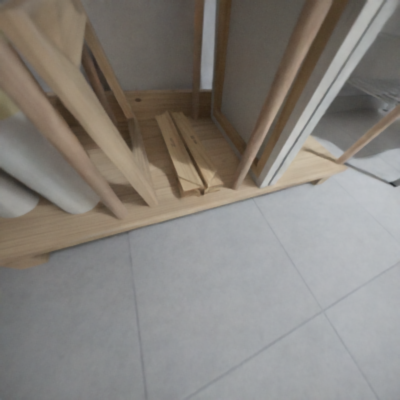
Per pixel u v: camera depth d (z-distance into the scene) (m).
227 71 0.363
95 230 0.256
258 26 0.244
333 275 0.321
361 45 0.150
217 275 0.293
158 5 0.313
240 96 0.344
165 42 0.361
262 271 0.308
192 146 0.352
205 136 0.442
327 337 0.261
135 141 0.331
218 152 0.409
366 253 0.360
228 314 0.261
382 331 0.276
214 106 0.452
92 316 0.239
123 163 0.189
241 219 0.369
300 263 0.327
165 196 0.310
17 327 0.222
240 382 0.219
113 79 0.307
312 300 0.290
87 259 0.281
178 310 0.256
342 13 0.136
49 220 0.255
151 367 0.216
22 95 0.104
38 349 0.213
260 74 0.269
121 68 0.371
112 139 0.160
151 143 0.396
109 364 0.213
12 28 0.088
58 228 0.250
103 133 0.152
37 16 0.098
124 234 0.315
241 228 0.356
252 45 0.267
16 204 0.240
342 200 0.447
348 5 0.131
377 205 0.454
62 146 0.139
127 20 0.315
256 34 0.252
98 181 0.189
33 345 0.214
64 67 0.110
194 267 0.296
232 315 0.261
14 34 0.089
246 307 0.270
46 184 0.199
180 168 0.308
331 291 0.303
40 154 0.175
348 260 0.344
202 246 0.321
